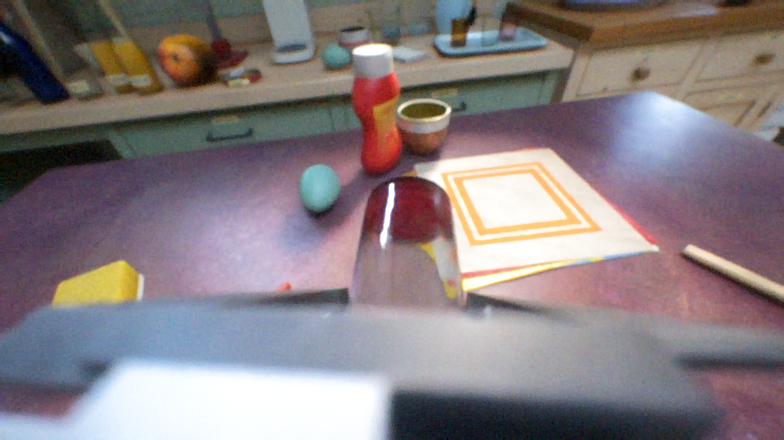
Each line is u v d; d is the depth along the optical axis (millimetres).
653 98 624
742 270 293
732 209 373
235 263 373
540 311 51
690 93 989
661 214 377
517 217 387
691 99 1002
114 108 763
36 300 355
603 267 325
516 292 311
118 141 851
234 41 1181
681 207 383
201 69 776
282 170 530
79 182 556
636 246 337
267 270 361
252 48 1126
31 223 472
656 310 285
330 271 352
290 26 939
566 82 923
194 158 590
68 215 480
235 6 1128
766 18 818
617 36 809
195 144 883
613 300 296
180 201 484
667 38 859
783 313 273
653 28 805
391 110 434
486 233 371
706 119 542
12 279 384
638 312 285
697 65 924
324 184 400
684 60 909
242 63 967
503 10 1227
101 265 390
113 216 468
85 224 458
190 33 1148
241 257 380
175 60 746
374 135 440
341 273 348
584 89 938
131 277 340
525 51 813
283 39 961
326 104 844
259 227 420
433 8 1176
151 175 554
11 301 357
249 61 979
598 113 594
